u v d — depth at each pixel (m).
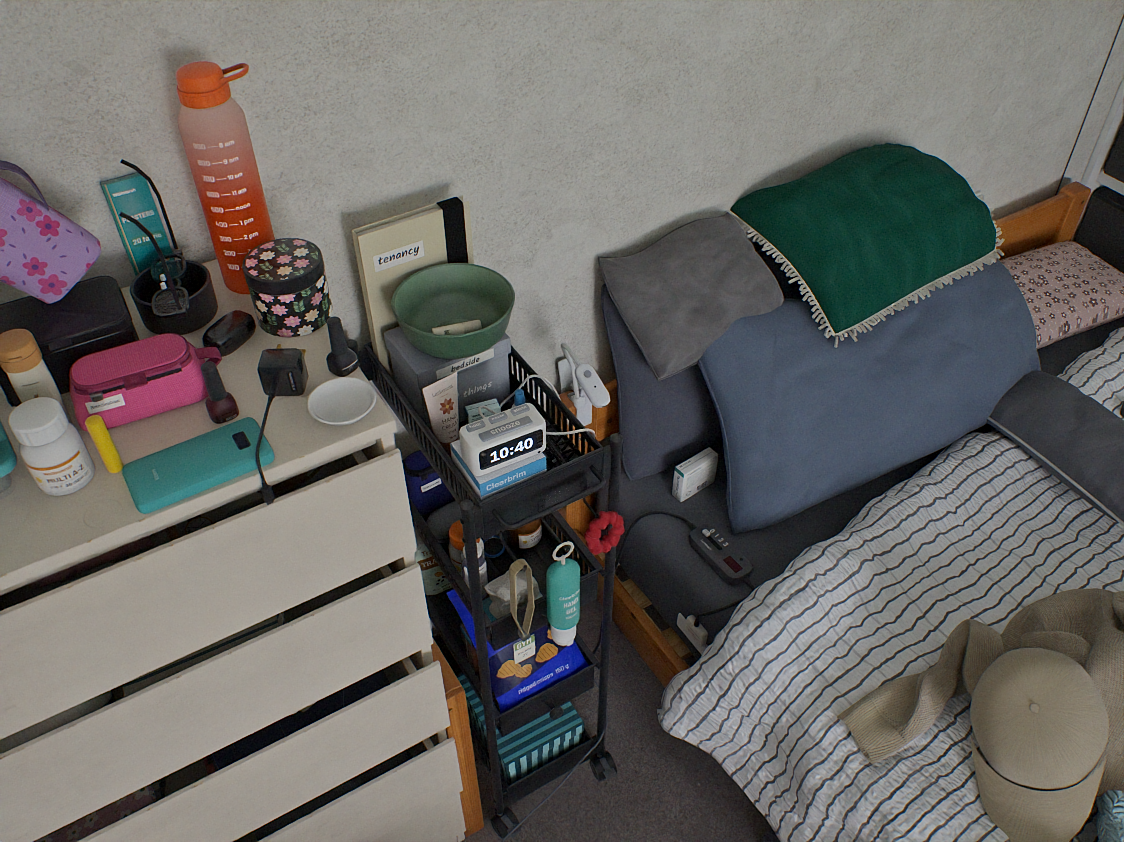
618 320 1.672
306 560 1.087
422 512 1.614
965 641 1.436
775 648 1.477
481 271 1.360
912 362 1.696
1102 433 1.674
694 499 1.773
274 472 0.981
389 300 1.365
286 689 1.211
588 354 1.794
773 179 1.773
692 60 1.501
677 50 1.474
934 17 1.739
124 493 0.953
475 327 1.346
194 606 1.036
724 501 1.769
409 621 1.264
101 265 1.196
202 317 1.129
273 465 0.980
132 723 1.096
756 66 1.581
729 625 1.524
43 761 1.056
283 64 1.166
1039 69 2.012
